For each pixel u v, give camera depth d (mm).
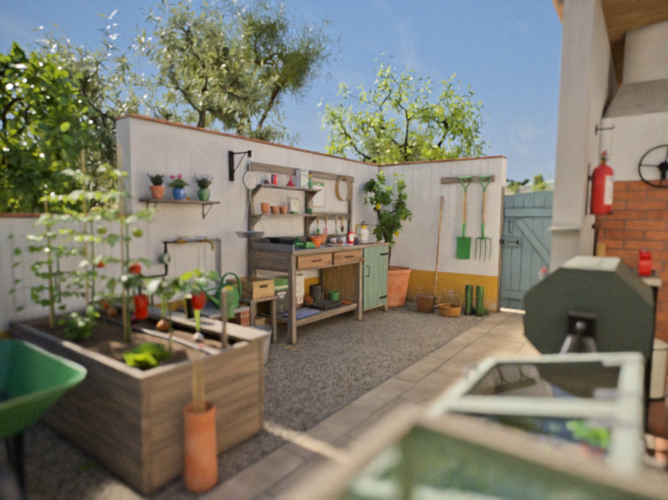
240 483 1866
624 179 2955
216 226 3860
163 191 3275
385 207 6094
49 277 2514
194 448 1786
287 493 1800
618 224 2993
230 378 2116
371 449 522
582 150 2407
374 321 4794
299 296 4506
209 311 3446
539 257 4974
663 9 2901
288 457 2071
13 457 2016
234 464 2006
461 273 5499
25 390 1818
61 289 2854
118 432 1869
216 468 1867
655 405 2679
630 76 3215
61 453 2089
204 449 1797
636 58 3186
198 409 1785
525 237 5050
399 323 4712
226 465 1998
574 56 2400
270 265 4003
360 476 495
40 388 1755
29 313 2711
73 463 2005
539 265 4979
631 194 2937
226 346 2168
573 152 2434
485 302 5341
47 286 2785
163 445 1832
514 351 3750
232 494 1792
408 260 5934
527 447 529
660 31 3093
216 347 2262
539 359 1469
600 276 1713
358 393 2827
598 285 1719
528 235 5007
